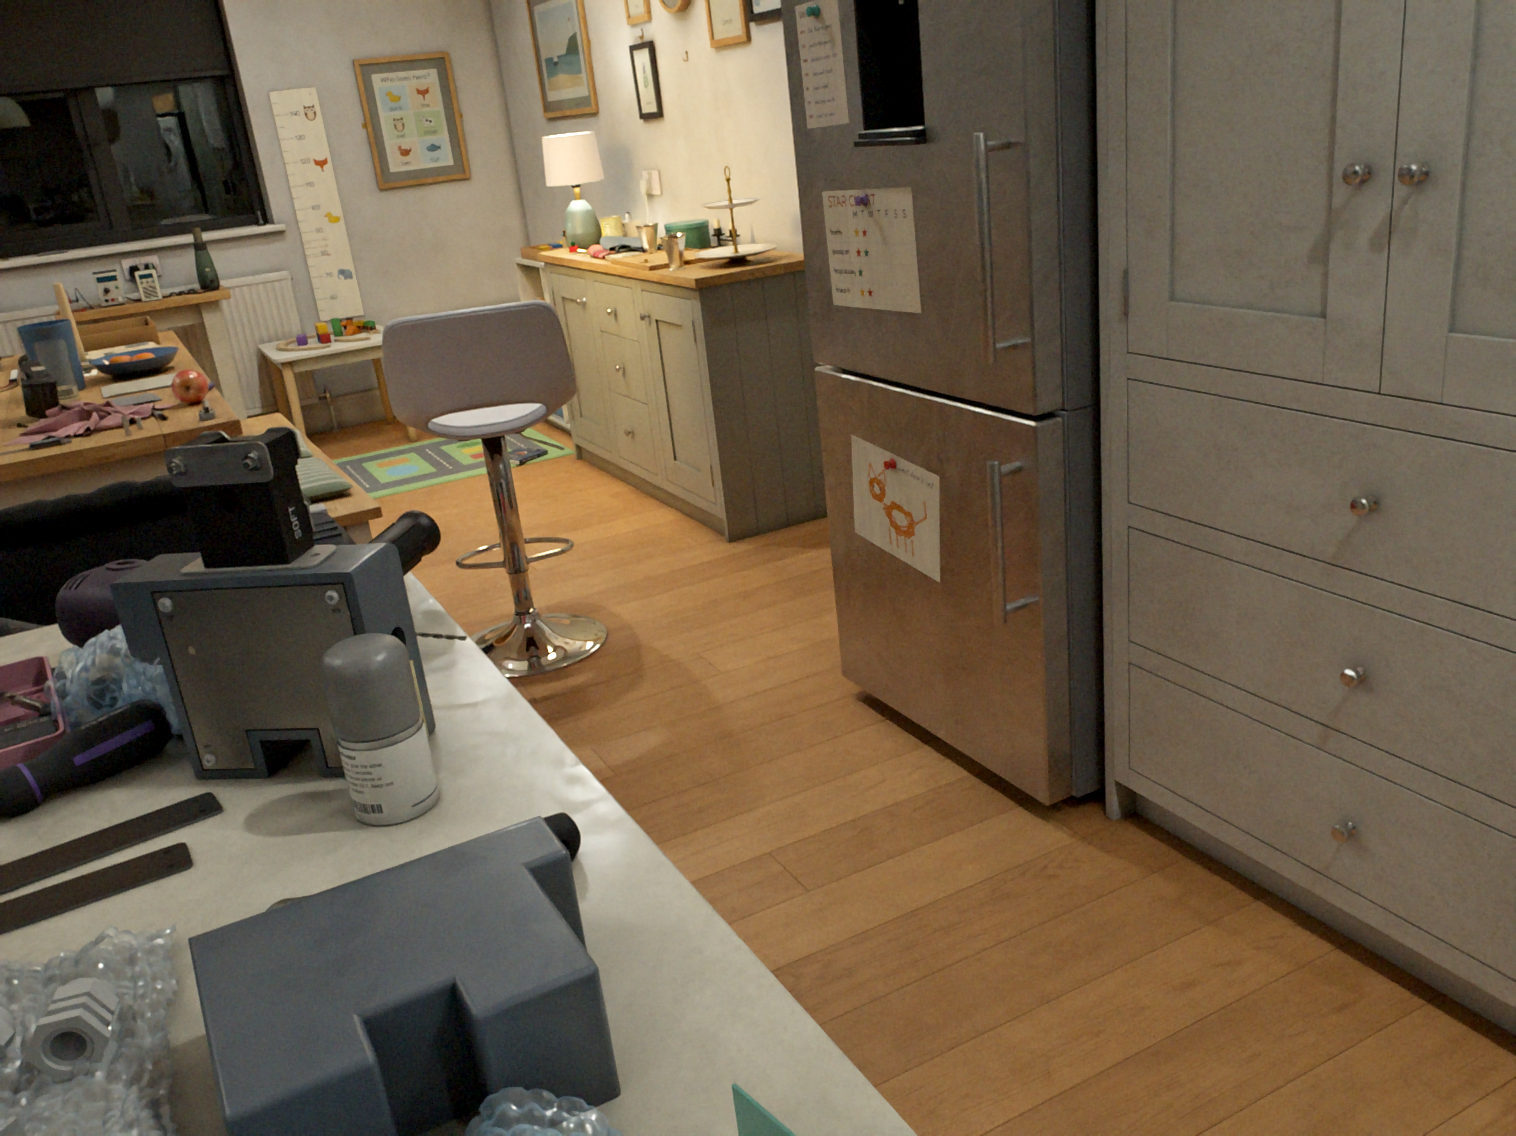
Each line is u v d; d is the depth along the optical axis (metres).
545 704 2.972
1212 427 1.827
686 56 4.299
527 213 6.201
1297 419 1.691
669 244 3.808
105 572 0.910
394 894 0.512
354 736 0.661
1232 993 1.827
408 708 0.670
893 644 2.602
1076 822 2.278
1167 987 1.853
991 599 2.248
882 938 2.028
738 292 3.708
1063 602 2.145
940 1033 1.813
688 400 3.934
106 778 0.768
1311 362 1.649
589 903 0.593
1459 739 1.596
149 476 2.681
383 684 0.655
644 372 4.178
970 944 1.991
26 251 5.500
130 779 0.763
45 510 1.286
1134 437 1.974
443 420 3.056
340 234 5.878
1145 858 2.155
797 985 1.943
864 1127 0.448
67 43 5.328
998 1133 1.632
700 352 3.744
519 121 5.965
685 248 4.171
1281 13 1.568
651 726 2.809
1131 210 1.860
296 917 0.504
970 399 2.155
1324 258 1.602
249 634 0.711
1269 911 1.990
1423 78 1.421
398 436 5.795
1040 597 2.122
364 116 5.792
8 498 2.571
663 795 2.522
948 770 2.496
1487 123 1.379
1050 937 1.986
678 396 3.996
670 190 4.684
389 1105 0.432
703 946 0.554
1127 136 1.830
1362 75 1.485
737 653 3.129
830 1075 0.473
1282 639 1.812
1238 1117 1.615
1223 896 2.037
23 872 0.669
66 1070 0.509
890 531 2.497
